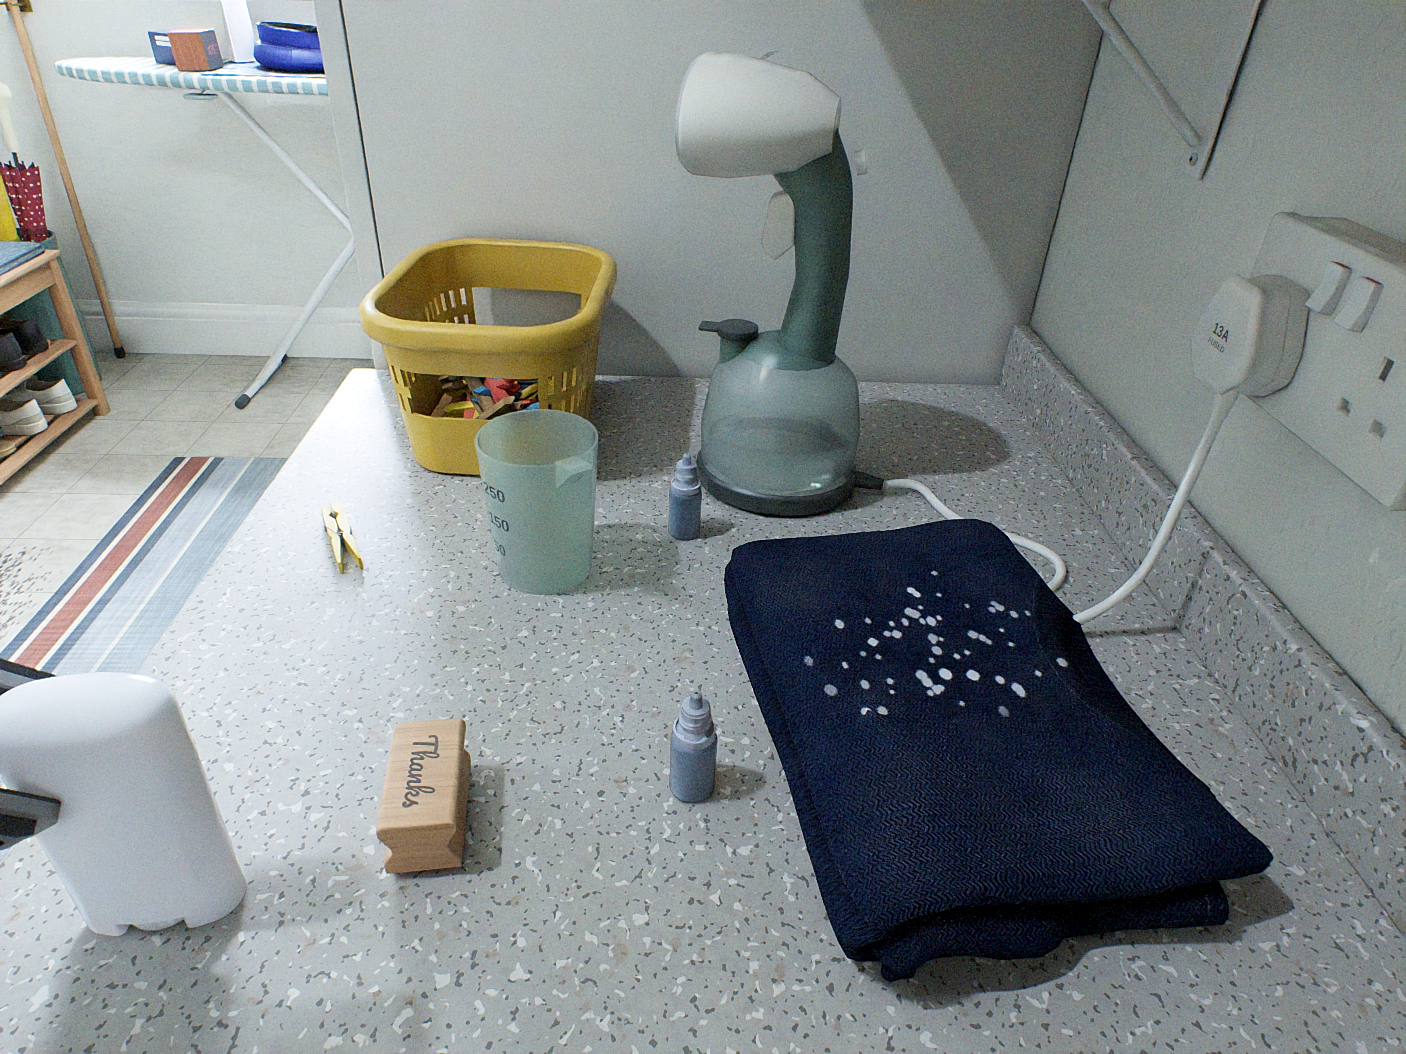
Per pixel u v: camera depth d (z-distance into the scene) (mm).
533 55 688
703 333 817
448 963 357
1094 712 433
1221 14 549
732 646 523
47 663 1745
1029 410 779
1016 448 745
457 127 714
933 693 432
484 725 464
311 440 705
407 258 696
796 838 414
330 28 675
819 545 530
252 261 2842
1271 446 498
